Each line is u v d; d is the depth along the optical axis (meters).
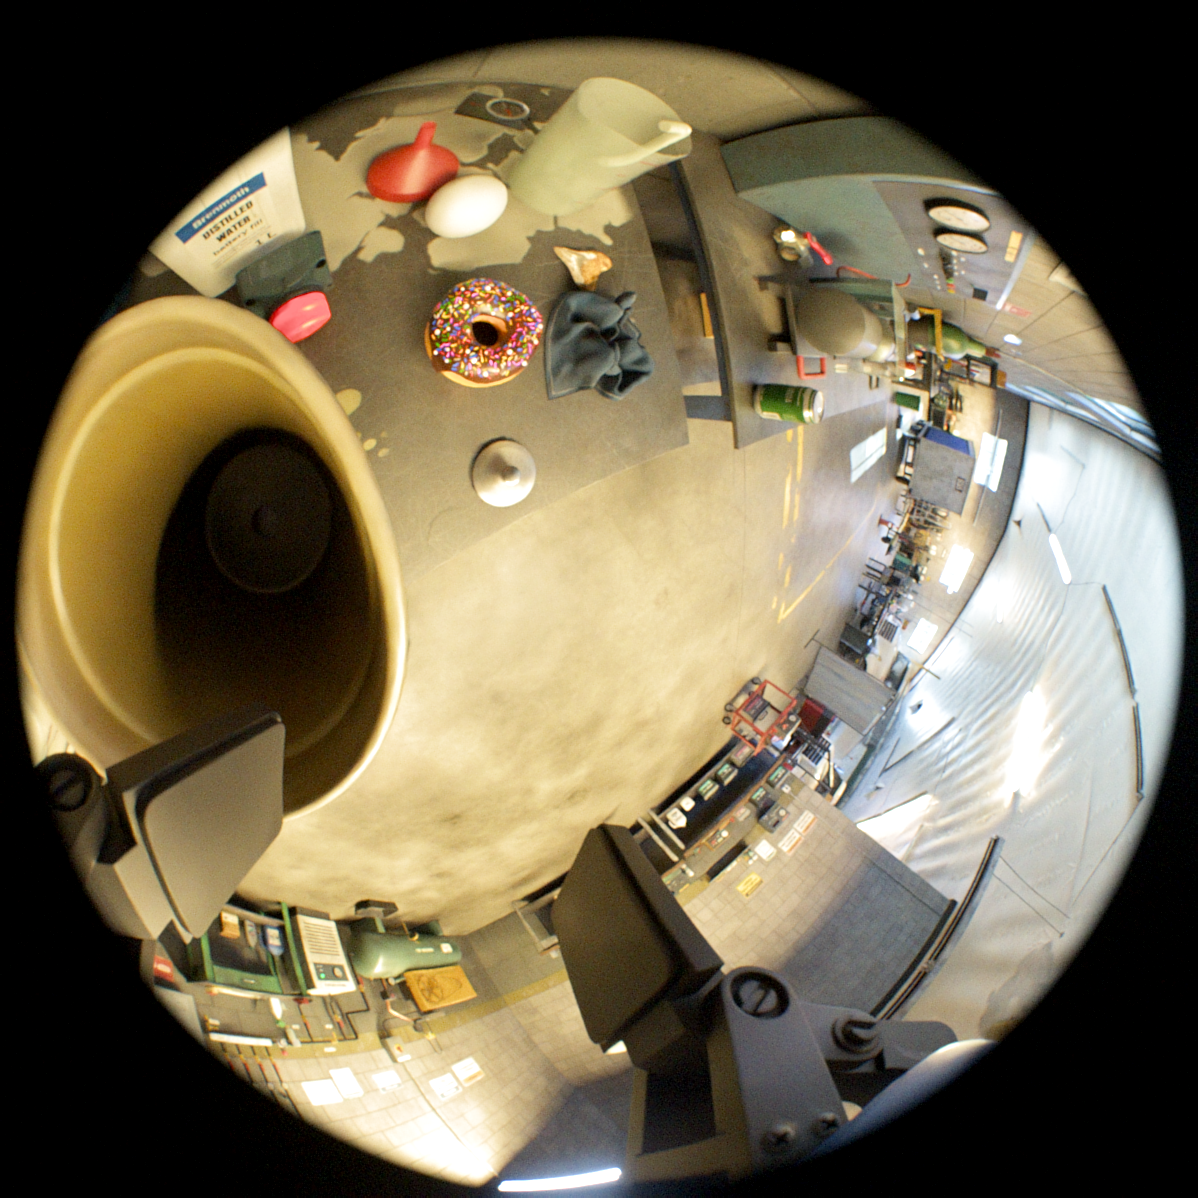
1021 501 4.624
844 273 0.394
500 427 0.276
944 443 3.759
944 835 3.123
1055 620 2.076
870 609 10.810
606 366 0.254
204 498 0.121
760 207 0.214
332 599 0.188
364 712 0.132
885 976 1.334
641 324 0.286
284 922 0.927
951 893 1.772
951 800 3.694
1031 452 3.379
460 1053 1.053
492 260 0.171
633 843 0.053
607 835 0.055
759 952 2.462
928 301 0.569
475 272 0.172
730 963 2.445
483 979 2.580
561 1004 2.358
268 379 0.060
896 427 3.917
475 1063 0.999
